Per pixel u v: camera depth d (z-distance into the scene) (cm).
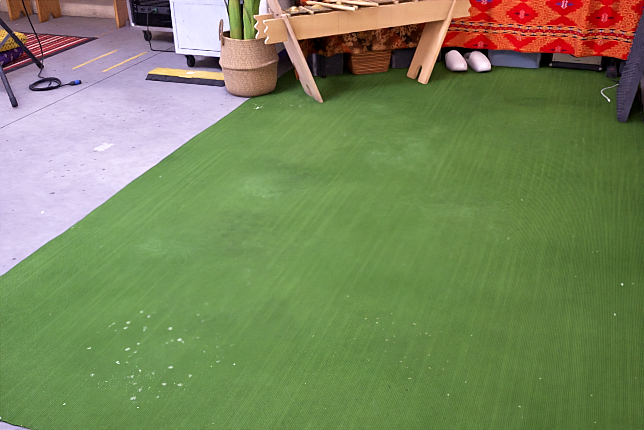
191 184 283.6
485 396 171.1
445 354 185.5
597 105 356.4
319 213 258.6
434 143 316.3
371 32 401.0
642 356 182.9
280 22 344.0
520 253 230.1
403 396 171.5
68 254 236.4
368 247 235.9
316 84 399.1
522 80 396.7
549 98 367.9
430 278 218.1
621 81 366.6
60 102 382.3
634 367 179.2
